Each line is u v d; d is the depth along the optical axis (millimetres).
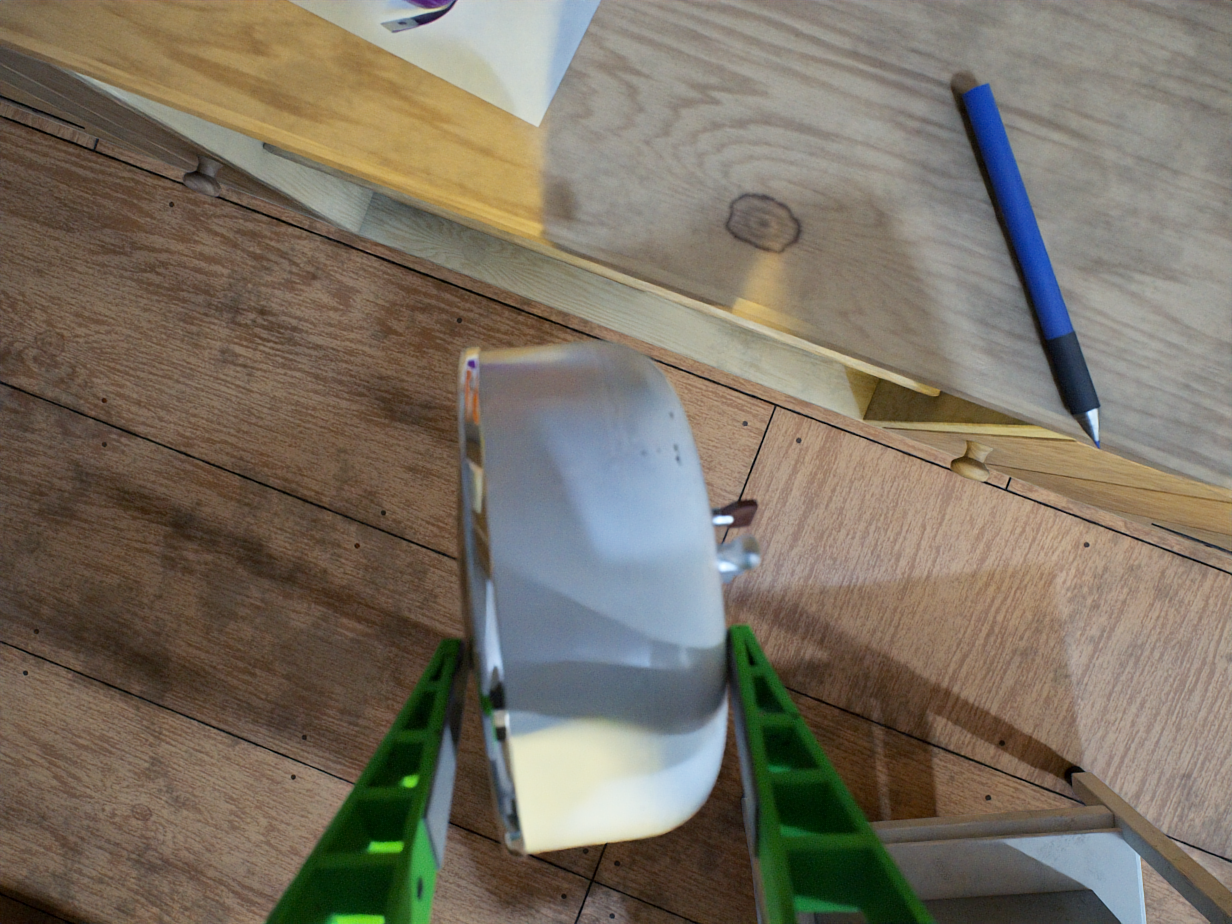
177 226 1204
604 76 366
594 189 369
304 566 1213
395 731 178
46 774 1255
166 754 1240
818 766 164
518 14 367
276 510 1213
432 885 165
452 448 1191
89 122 941
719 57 362
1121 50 351
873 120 359
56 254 1218
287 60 375
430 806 162
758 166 363
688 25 363
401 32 371
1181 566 1130
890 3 357
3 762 1258
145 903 1253
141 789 1245
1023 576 1144
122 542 1231
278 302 1199
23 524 1240
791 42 360
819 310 364
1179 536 1025
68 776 1252
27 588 1244
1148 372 356
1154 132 352
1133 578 1135
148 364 1216
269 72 376
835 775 161
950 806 1165
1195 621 1132
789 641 1170
